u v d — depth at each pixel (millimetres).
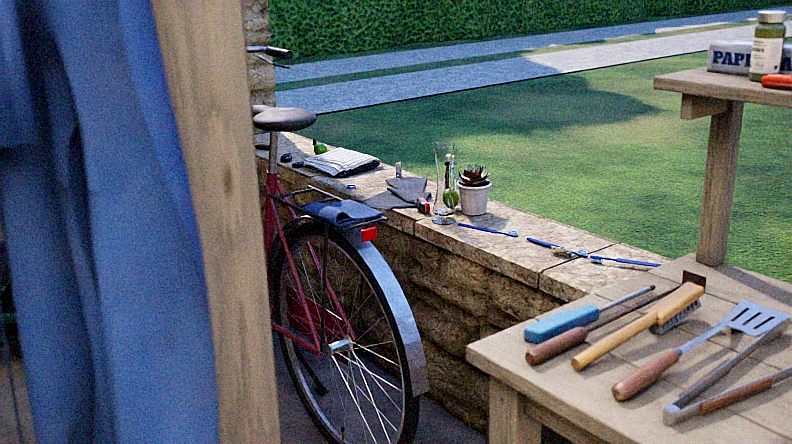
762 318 1219
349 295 2727
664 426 964
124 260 678
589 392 1042
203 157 780
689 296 1200
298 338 2151
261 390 897
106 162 655
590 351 1100
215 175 793
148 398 719
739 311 1245
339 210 1829
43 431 804
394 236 2404
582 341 1163
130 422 721
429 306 2348
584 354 1094
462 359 2286
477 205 2275
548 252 2007
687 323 1222
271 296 2470
